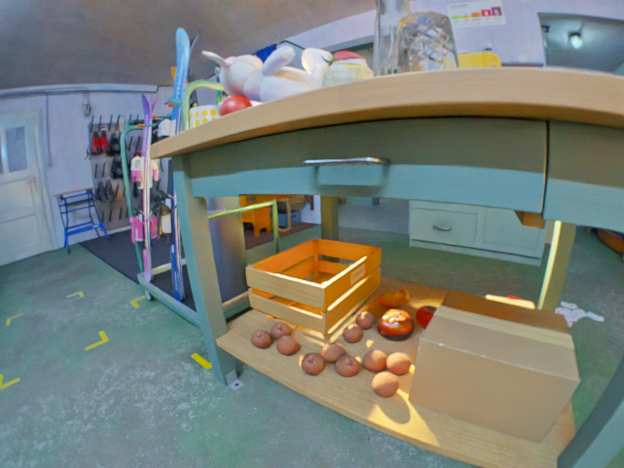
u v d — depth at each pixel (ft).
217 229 3.273
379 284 3.545
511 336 1.366
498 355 1.233
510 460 1.040
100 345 3.179
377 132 1.062
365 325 2.506
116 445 1.736
